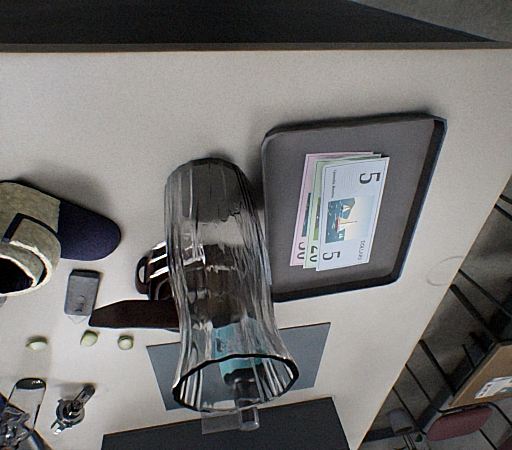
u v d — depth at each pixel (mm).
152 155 318
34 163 303
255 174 349
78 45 274
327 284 465
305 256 426
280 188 360
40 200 305
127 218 356
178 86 285
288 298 452
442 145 367
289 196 369
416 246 461
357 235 416
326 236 408
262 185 359
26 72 260
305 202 376
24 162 301
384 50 296
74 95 275
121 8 513
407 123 338
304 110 316
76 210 329
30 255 264
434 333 2531
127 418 620
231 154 331
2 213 269
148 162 322
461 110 344
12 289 273
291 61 288
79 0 574
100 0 584
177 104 293
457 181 402
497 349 1816
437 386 3166
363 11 567
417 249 465
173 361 526
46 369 490
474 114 350
